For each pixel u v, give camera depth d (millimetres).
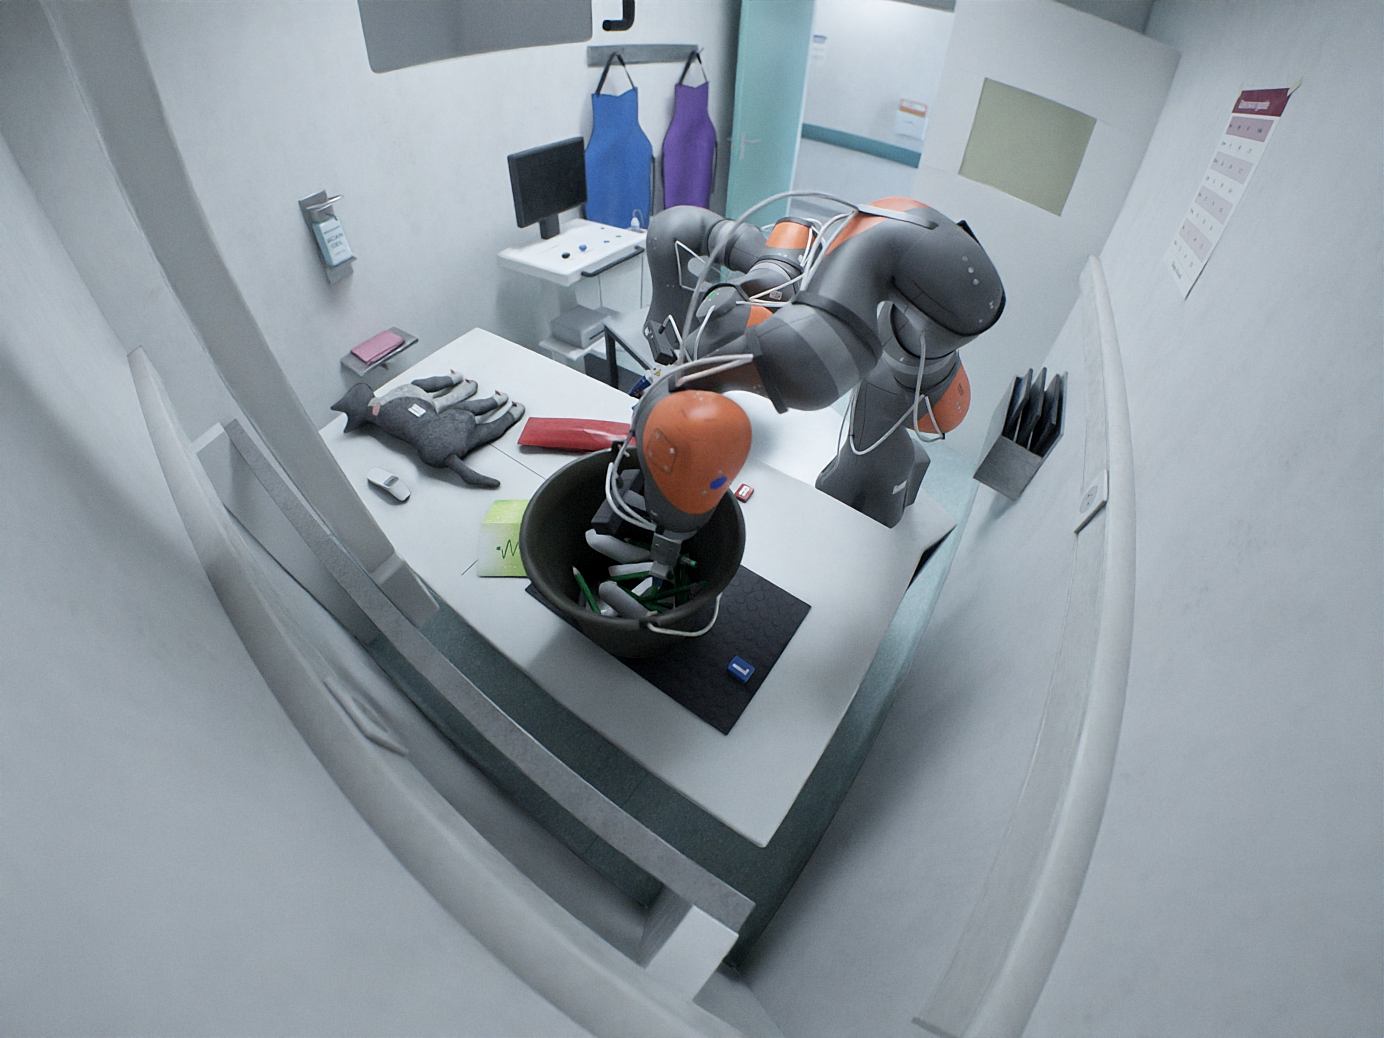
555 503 757
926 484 2177
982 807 567
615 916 757
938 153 1459
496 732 579
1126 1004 167
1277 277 305
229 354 361
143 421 642
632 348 1609
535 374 1304
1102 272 1197
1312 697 164
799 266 1030
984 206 1493
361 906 216
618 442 777
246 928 124
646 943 566
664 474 588
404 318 1640
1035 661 674
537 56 1381
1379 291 149
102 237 664
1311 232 237
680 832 1327
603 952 326
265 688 387
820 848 1166
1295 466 249
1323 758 136
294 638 455
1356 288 176
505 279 1933
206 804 169
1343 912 76
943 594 1645
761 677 811
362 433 1167
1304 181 240
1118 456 630
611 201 2066
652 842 508
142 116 182
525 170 1456
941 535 1163
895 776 1006
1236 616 280
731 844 1306
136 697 176
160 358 965
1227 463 365
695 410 544
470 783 976
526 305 2113
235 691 315
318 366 1444
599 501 835
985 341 1860
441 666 628
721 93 2260
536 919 305
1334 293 207
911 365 722
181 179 240
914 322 588
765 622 872
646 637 721
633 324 1699
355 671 970
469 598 892
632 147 1961
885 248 526
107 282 733
